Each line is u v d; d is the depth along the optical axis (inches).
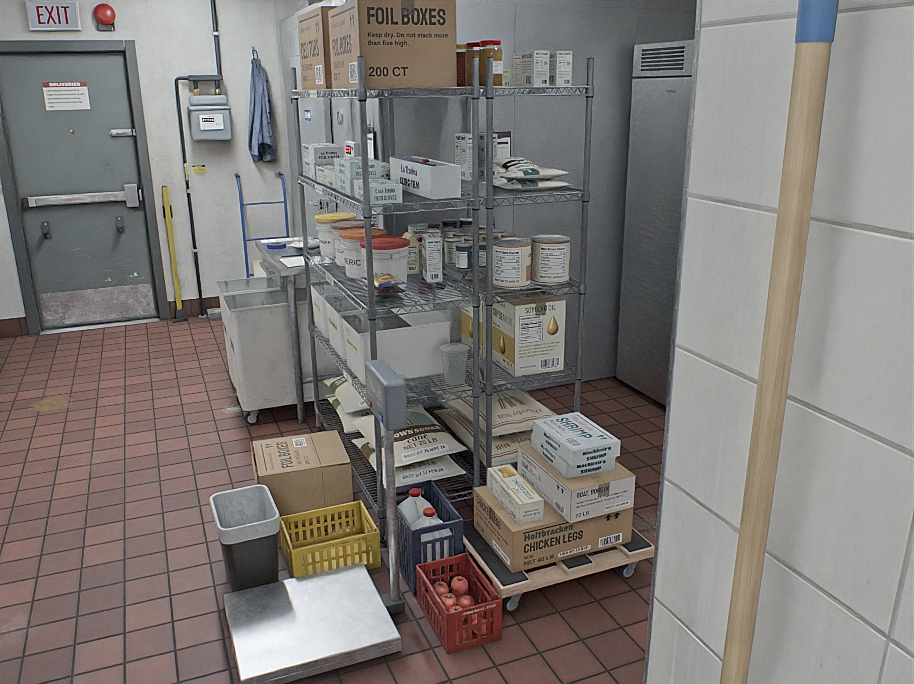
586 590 111.77
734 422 28.07
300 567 112.45
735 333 27.43
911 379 21.08
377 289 114.11
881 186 21.17
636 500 135.94
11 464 151.65
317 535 123.46
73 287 237.38
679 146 155.79
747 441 27.55
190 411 176.24
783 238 21.36
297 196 242.77
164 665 97.65
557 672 95.90
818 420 24.37
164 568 117.86
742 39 25.25
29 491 141.10
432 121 157.46
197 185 240.09
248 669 92.54
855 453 23.17
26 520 131.40
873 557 23.01
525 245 120.74
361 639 97.56
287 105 239.48
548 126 167.66
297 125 145.22
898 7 19.96
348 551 121.37
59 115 222.62
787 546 26.33
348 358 130.64
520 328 124.48
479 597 110.46
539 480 113.18
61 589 112.86
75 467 150.30
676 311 30.29
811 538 25.26
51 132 223.08
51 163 225.38
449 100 157.55
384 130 154.23
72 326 241.41
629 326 180.86
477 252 115.59
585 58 166.37
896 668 22.69
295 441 136.95
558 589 111.99
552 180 120.64
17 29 210.21
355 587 107.90
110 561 119.70
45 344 224.88
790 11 23.26
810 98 20.05
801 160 20.57
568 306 183.01
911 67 19.86
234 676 95.75
